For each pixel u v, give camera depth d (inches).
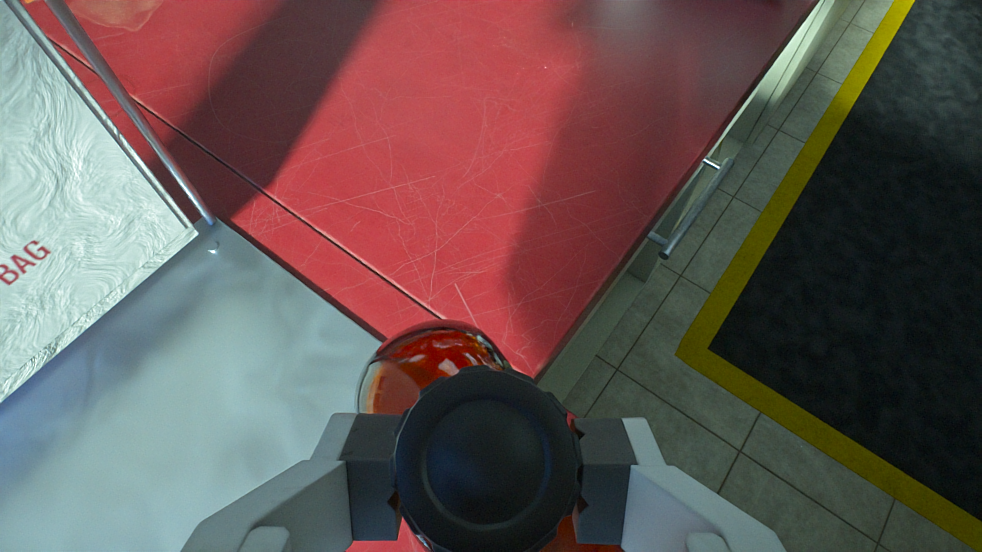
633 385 52.95
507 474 3.59
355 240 17.42
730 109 20.31
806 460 49.82
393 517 4.07
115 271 13.81
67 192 11.76
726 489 48.58
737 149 60.92
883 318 56.16
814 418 51.26
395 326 16.06
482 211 18.00
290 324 15.87
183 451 14.16
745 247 60.30
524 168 18.86
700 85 20.86
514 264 17.08
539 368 15.56
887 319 56.11
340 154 19.04
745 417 51.62
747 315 56.13
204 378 15.08
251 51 21.42
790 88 65.03
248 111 19.94
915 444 50.19
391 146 19.24
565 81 20.85
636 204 18.22
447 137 19.46
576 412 51.66
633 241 17.56
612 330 50.65
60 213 11.88
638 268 51.95
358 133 19.50
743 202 63.30
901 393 52.46
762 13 22.93
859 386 52.74
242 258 16.87
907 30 77.45
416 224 17.73
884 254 59.78
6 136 10.24
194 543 3.11
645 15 22.73
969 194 63.84
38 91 10.29
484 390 3.83
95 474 13.86
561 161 19.02
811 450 50.25
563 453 3.68
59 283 12.73
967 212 62.61
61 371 15.11
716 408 51.99
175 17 22.33
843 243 60.37
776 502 48.11
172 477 13.86
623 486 3.98
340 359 15.40
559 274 16.94
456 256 17.19
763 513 47.68
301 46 21.58
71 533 13.20
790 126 68.95
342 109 20.03
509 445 3.66
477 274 16.90
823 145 67.13
